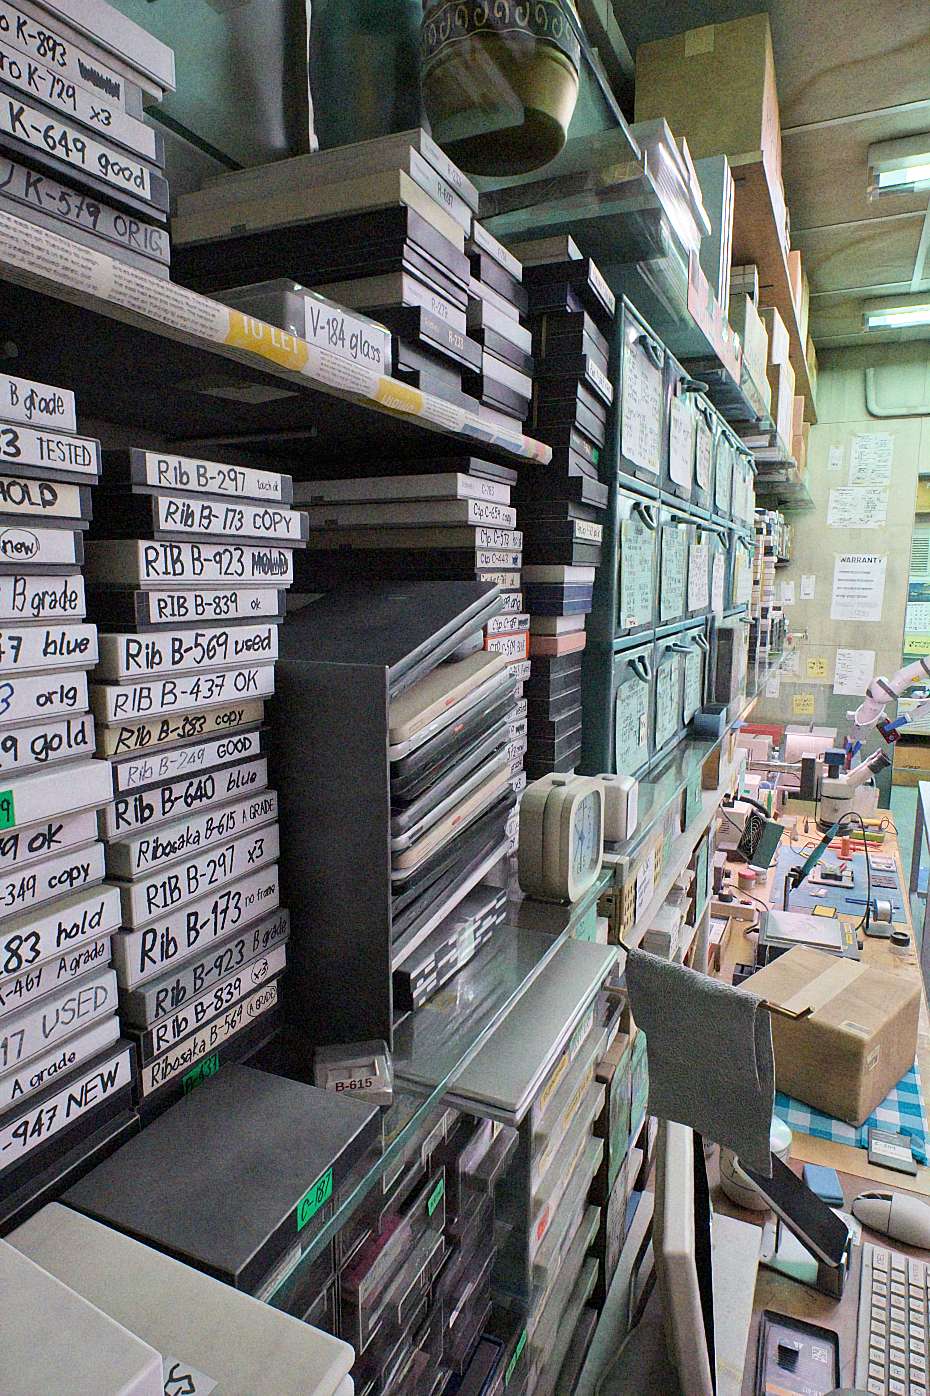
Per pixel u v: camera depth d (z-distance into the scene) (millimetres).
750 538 2003
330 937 425
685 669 1205
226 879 386
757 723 3985
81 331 335
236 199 545
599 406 761
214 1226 286
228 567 371
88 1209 293
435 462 598
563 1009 527
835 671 3806
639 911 955
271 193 535
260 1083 366
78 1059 316
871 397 3552
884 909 1914
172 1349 235
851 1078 1245
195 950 369
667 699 1092
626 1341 794
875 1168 1170
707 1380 685
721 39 1380
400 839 424
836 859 2442
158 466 332
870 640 3727
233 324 340
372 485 613
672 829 1176
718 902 2037
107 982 329
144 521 329
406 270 504
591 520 779
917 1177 1152
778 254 1756
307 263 518
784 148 1935
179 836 357
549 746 734
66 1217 283
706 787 1555
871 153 1912
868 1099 1261
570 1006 530
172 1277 259
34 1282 222
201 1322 243
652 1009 648
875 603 3697
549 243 696
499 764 539
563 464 708
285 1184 306
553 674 730
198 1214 291
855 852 2510
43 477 282
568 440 706
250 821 399
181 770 356
